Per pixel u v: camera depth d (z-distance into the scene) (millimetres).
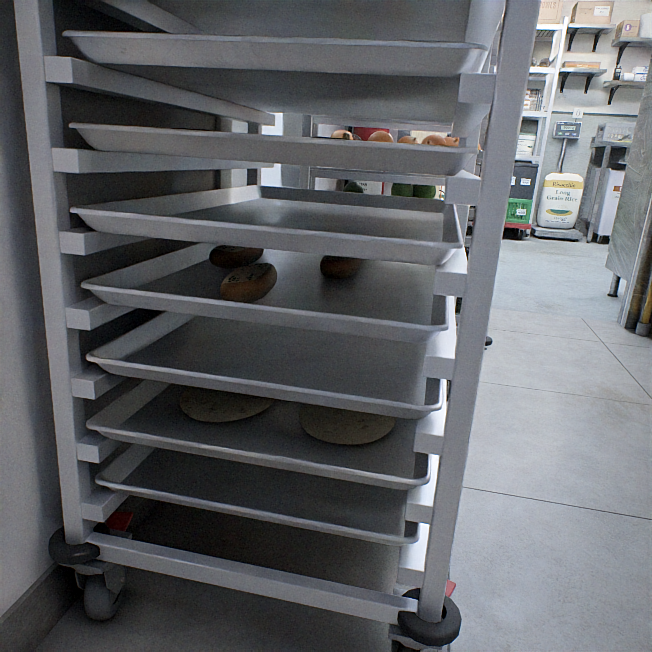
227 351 722
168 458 767
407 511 573
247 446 653
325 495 707
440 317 585
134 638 730
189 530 941
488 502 1075
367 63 481
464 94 450
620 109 5225
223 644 730
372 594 625
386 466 630
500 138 450
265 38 483
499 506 1065
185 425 692
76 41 525
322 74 511
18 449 638
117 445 675
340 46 476
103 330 776
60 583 742
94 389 612
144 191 838
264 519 644
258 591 644
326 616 785
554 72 4810
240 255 815
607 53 5119
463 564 905
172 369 593
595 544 976
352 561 894
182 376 600
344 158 502
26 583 682
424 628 587
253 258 856
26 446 651
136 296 589
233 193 982
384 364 714
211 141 519
